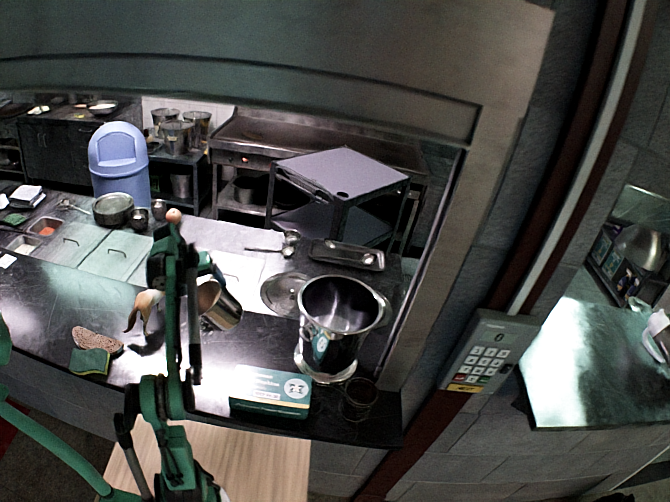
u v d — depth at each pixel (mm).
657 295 2808
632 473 1399
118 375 890
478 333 770
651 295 2934
